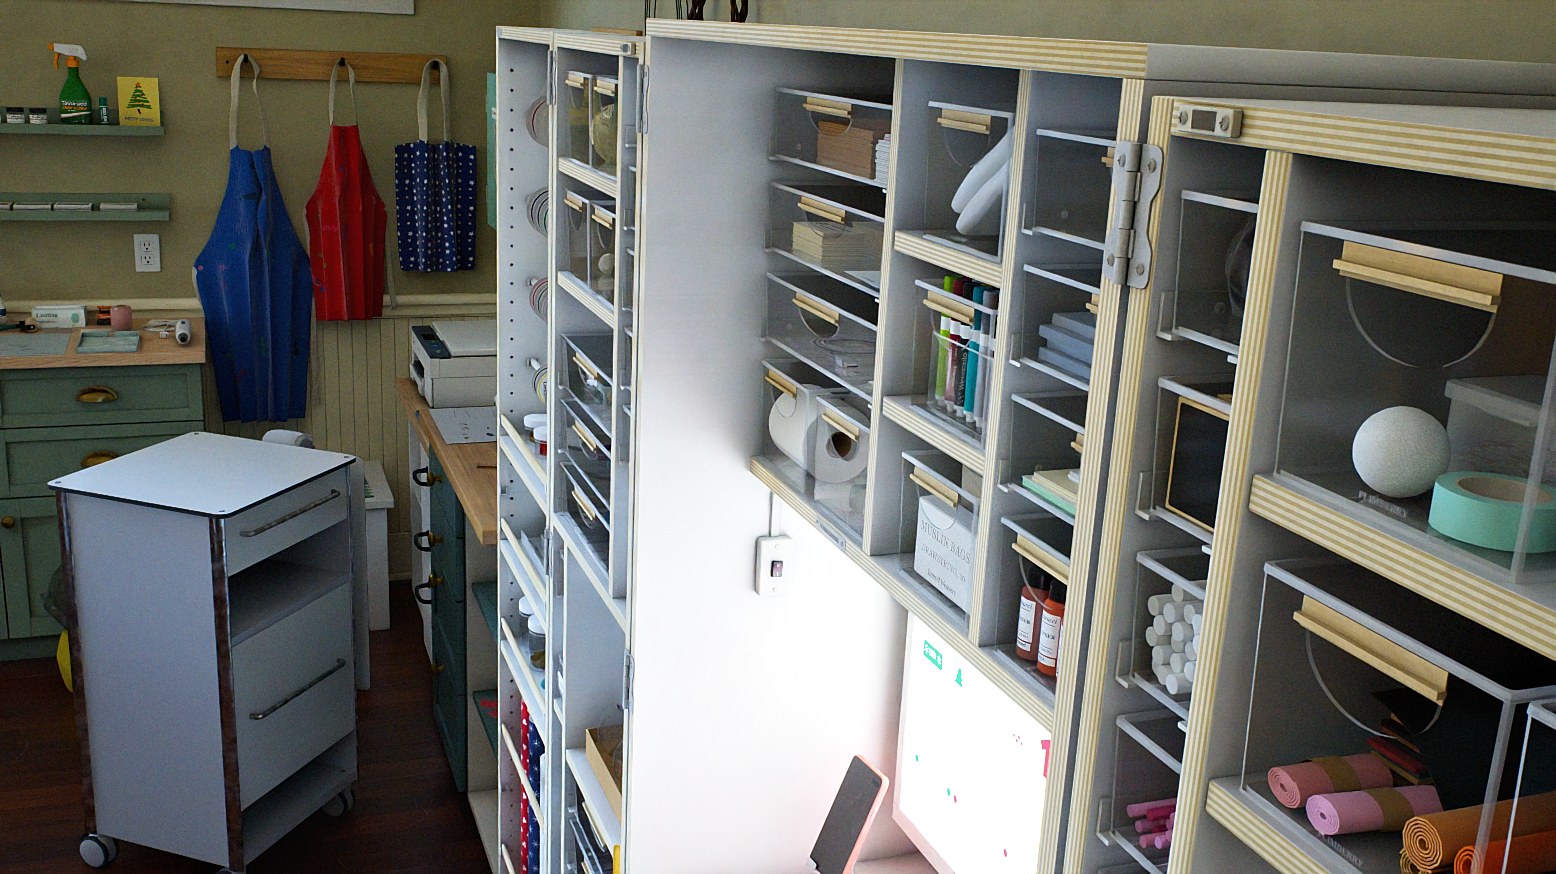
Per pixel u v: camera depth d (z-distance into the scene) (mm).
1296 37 1404
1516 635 549
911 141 1330
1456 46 1225
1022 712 1585
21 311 4276
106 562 2971
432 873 3243
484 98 4590
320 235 4499
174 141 4318
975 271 1207
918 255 1304
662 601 1756
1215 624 714
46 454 3992
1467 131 555
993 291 1240
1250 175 750
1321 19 1372
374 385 4714
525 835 2736
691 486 1728
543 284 2361
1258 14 1453
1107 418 793
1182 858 750
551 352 2134
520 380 2558
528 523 2634
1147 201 745
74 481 2979
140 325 4289
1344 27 1344
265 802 3276
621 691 2191
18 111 4083
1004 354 1165
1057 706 855
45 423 3963
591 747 2125
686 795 1841
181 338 4037
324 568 3317
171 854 3265
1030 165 1126
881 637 1878
